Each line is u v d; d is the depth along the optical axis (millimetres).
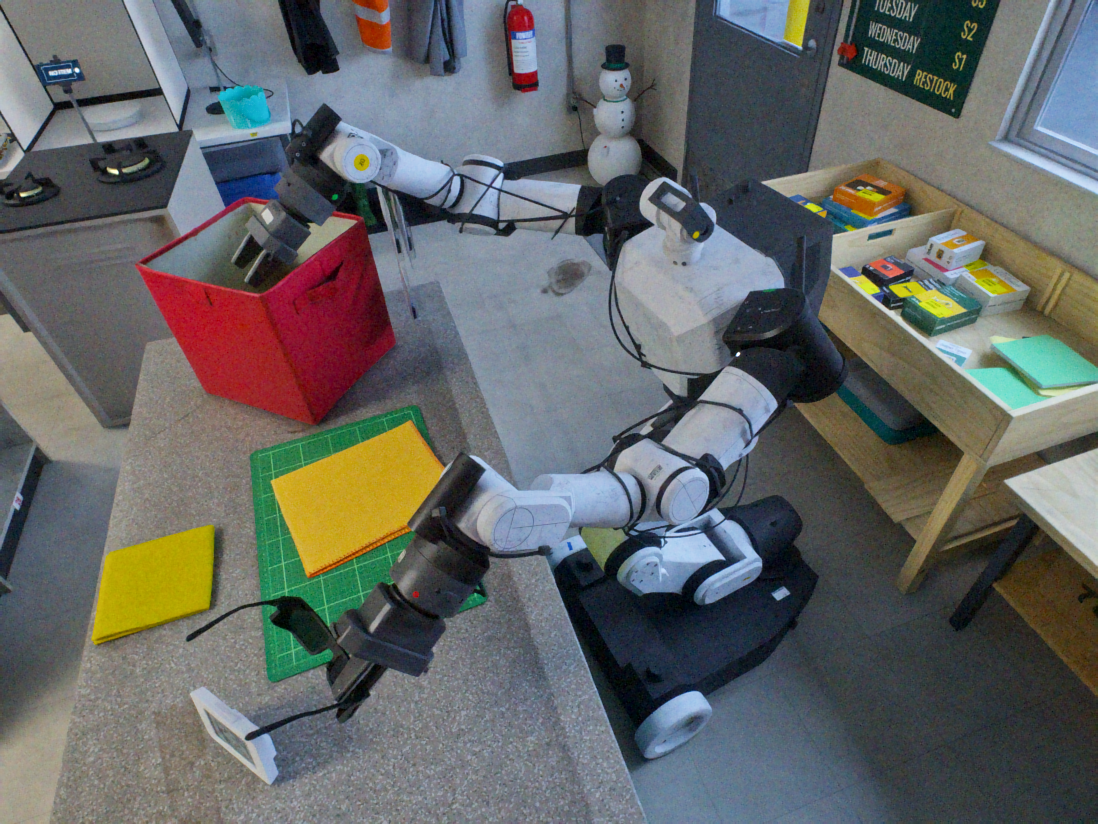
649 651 1638
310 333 1124
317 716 823
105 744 809
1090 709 1697
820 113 2621
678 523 847
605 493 804
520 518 694
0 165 2679
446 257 3487
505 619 908
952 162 2102
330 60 3316
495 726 805
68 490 2401
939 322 1807
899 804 1560
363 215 3739
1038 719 1685
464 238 3627
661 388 2663
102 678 871
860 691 1755
